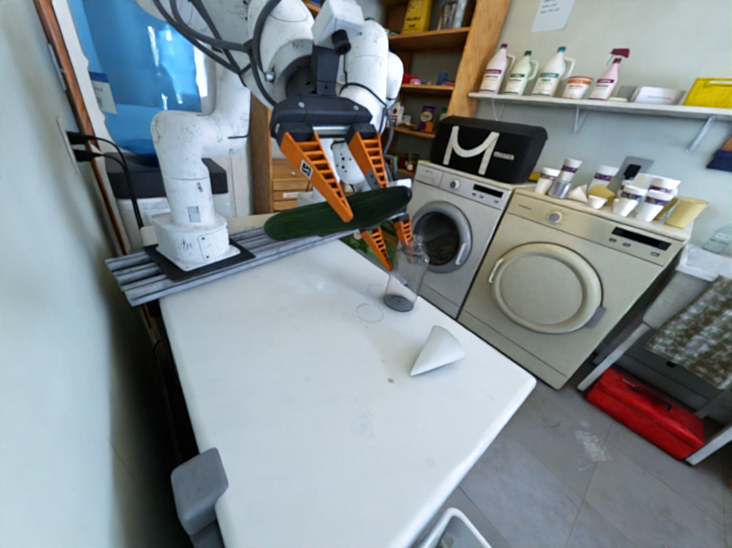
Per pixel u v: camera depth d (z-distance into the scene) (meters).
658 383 1.664
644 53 1.422
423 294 2.143
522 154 1.438
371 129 0.320
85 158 0.652
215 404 0.361
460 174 1.675
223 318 0.498
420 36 2.008
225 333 0.468
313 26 0.245
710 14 1.247
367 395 0.404
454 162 1.716
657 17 1.364
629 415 1.379
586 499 1.085
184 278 0.527
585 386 1.529
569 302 1.344
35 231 0.296
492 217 1.585
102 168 1.166
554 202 1.333
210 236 0.559
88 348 0.357
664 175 1.464
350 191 2.805
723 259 1.306
